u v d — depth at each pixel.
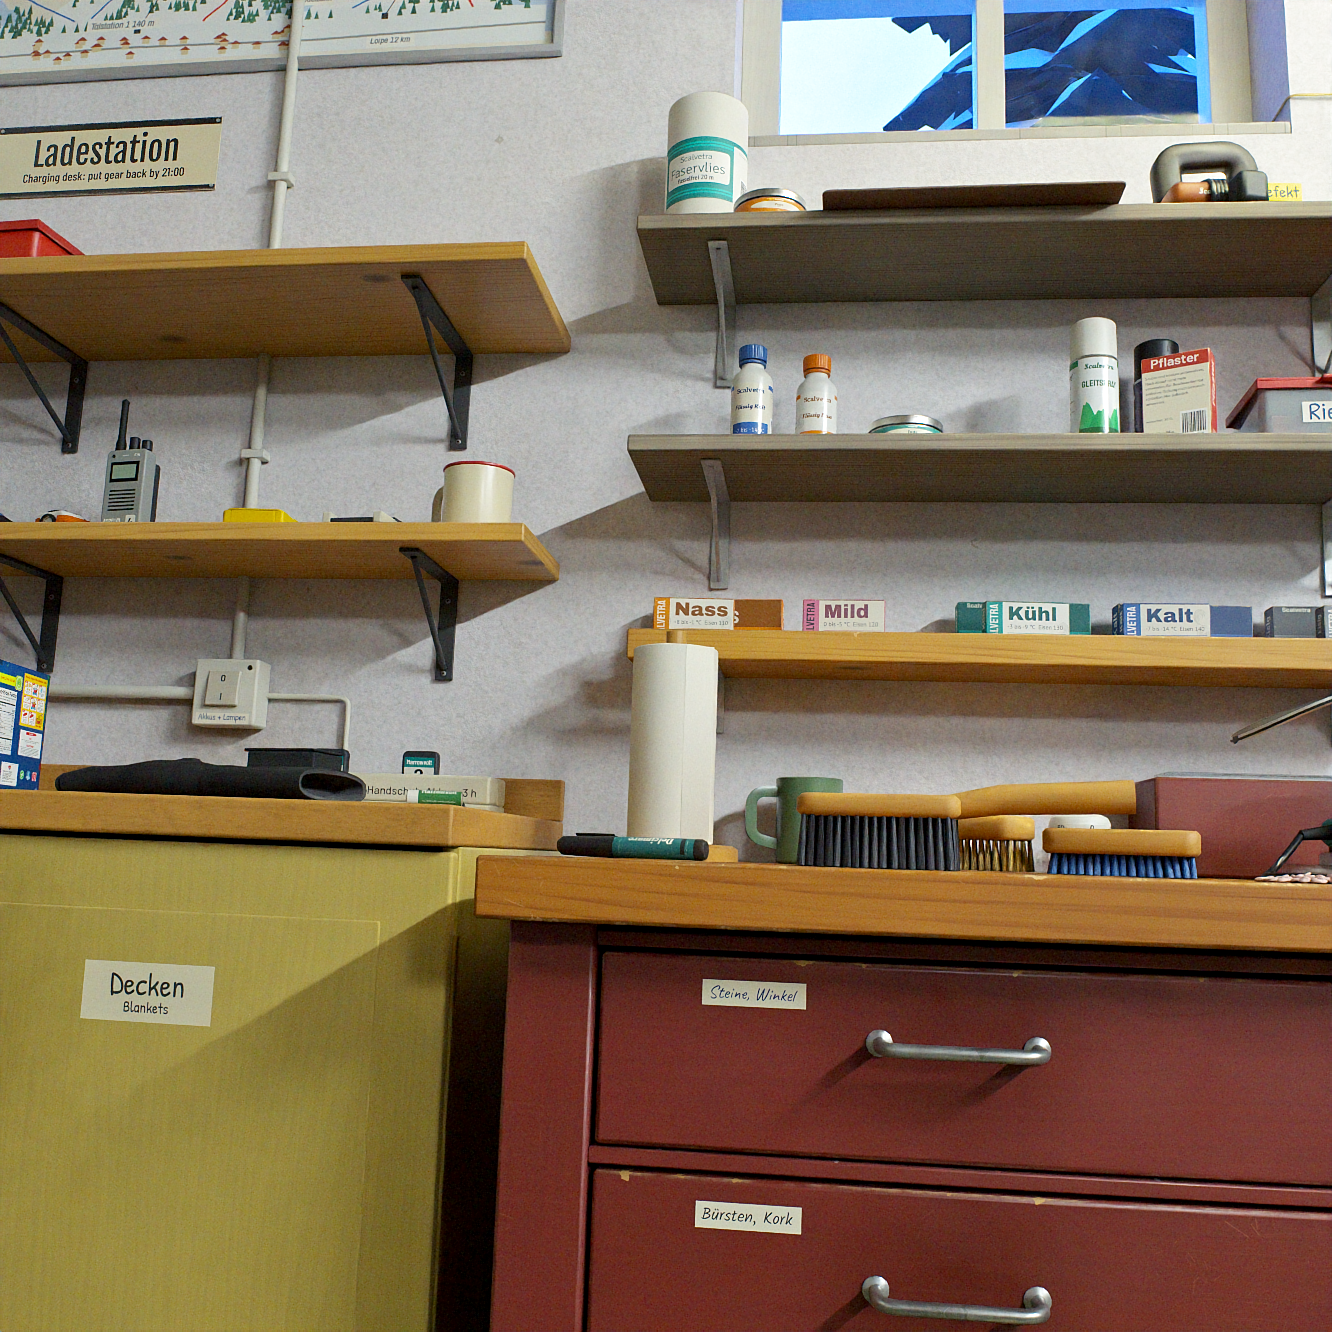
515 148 1.662
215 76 1.735
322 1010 1.049
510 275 1.393
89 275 1.425
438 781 1.427
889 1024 0.889
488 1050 1.181
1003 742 1.468
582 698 1.537
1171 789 1.317
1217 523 1.477
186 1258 1.031
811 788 1.380
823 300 1.566
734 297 1.560
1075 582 1.486
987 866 1.036
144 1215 1.041
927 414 1.539
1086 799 0.939
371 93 1.701
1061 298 1.534
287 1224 1.026
